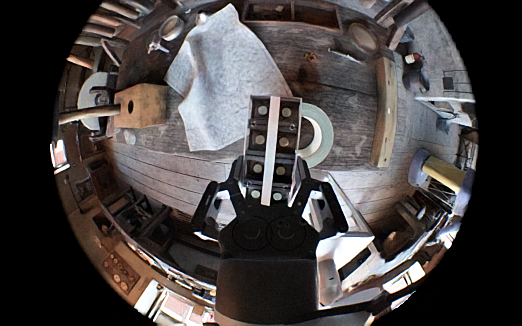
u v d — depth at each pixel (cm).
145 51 28.3
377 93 25.3
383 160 24.6
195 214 9.9
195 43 24.9
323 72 26.4
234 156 32.0
